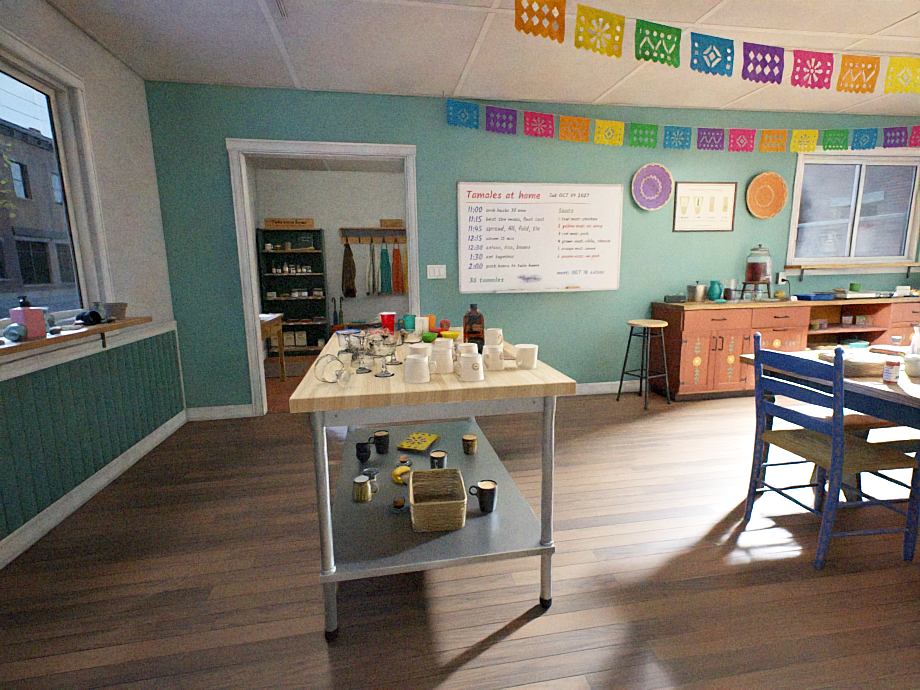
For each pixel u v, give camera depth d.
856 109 4.407
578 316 4.370
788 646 1.534
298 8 2.534
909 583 1.831
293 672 1.455
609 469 2.846
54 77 2.515
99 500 2.570
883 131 4.436
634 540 2.114
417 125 3.849
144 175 3.392
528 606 1.714
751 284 4.641
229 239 3.734
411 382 1.529
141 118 3.395
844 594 1.770
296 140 3.707
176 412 3.702
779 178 4.470
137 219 3.261
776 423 3.629
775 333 4.230
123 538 2.201
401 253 7.031
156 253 3.511
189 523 2.316
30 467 2.187
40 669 1.496
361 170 6.657
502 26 2.743
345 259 6.811
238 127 3.621
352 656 1.509
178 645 1.571
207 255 3.724
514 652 1.514
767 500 2.460
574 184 4.144
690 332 4.066
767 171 4.476
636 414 3.882
